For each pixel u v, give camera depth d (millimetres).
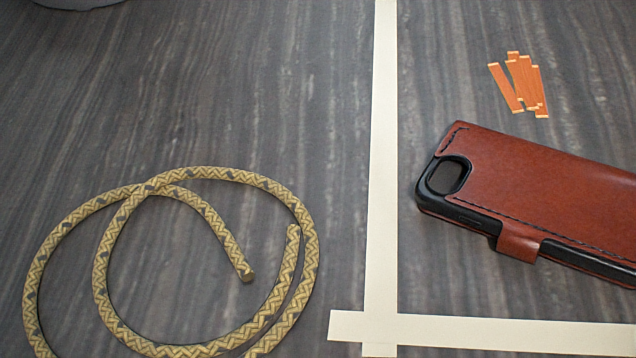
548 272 358
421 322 349
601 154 408
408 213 401
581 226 347
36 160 490
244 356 343
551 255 350
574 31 494
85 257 418
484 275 363
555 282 353
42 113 529
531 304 346
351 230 399
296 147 455
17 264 423
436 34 517
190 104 506
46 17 635
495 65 481
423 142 439
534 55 482
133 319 380
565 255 343
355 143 449
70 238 431
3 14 655
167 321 376
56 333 382
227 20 578
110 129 501
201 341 363
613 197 358
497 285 357
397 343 343
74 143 497
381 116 463
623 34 483
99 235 429
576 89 451
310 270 373
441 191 401
